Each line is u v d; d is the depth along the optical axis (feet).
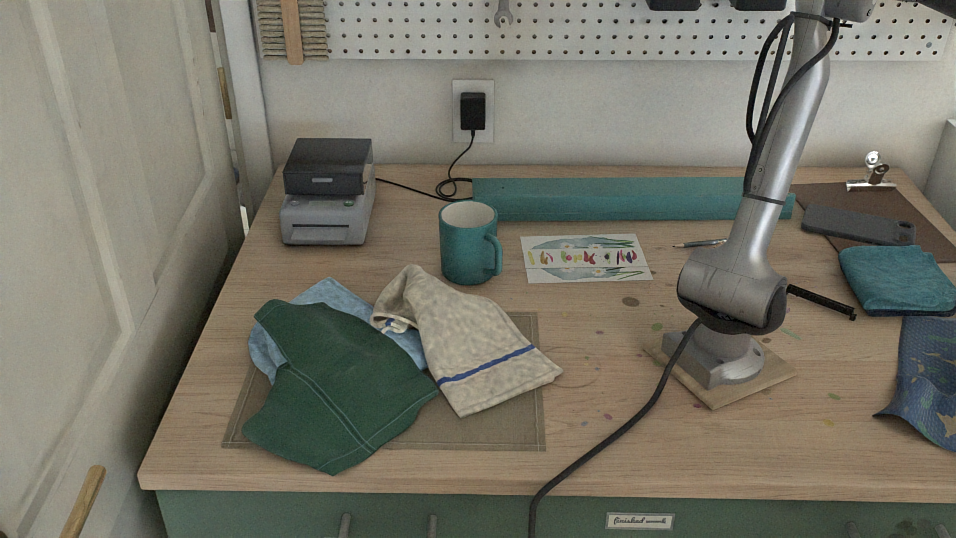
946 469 3.079
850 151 4.985
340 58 4.674
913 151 4.976
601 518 3.188
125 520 3.513
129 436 3.504
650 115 4.893
